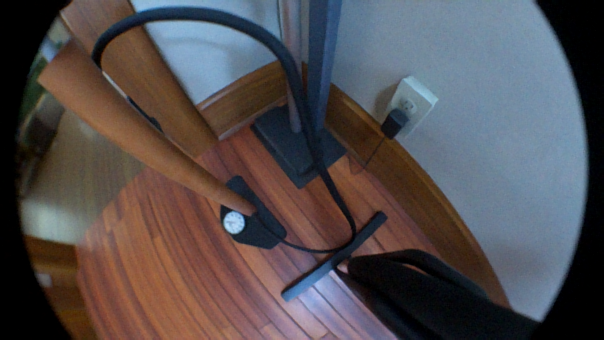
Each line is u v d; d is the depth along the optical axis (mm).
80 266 385
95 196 537
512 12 60
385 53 284
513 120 141
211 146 620
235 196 347
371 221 490
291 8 216
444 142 291
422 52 221
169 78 328
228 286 445
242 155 605
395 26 226
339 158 591
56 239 403
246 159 599
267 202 545
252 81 525
